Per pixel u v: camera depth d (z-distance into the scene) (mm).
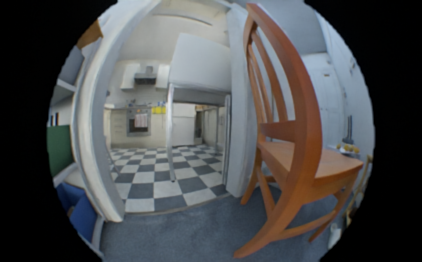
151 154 1464
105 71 179
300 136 107
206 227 357
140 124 1604
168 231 293
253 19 101
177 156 1495
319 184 81
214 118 1997
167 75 1989
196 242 256
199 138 2429
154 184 692
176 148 1992
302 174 95
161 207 458
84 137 142
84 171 138
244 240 255
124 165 888
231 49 559
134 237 172
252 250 134
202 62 734
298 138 113
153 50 1528
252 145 613
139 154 1381
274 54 543
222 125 1758
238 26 430
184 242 246
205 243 254
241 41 461
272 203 194
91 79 115
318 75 837
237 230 327
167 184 731
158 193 589
